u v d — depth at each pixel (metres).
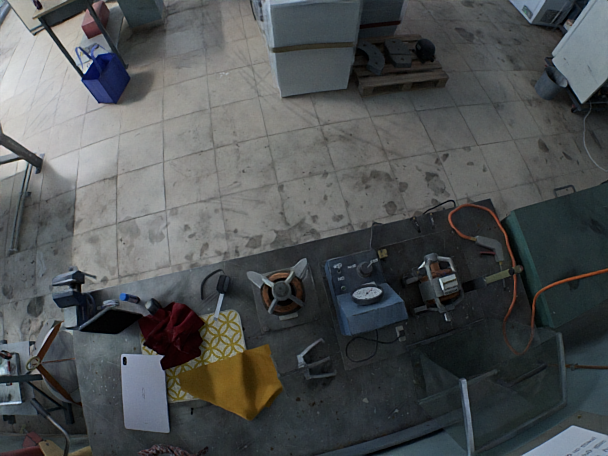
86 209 2.018
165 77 2.424
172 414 0.863
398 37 2.432
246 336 0.952
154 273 1.875
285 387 0.884
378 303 0.791
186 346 0.916
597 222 1.037
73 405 1.573
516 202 2.054
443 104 2.332
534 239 1.011
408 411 0.874
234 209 2.018
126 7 2.349
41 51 2.705
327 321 0.970
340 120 2.252
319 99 2.318
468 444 0.550
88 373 0.891
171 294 0.991
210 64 2.462
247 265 1.026
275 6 1.534
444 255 1.027
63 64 2.579
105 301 0.926
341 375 0.915
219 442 0.840
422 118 2.276
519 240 1.049
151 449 0.801
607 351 0.793
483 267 1.025
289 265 1.027
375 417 0.871
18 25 3.007
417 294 0.985
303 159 2.139
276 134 2.212
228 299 0.989
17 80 2.559
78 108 2.346
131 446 0.818
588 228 1.028
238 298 0.991
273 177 2.093
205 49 2.533
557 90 2.254
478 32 2.705
